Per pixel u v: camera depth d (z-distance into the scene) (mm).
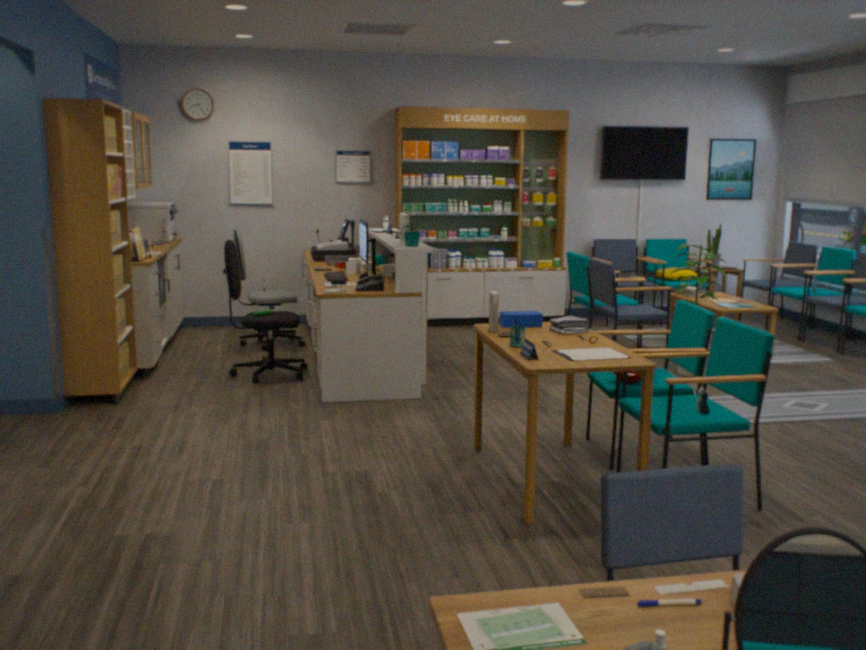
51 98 5309
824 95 8446
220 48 8094
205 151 8239
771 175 9364
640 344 7416
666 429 3878
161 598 3179
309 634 2944
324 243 7899
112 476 4416
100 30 7118
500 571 3414
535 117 8462
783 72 9171
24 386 5476
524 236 8959
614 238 9164
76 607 3110
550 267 8713
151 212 7806
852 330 8238
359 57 8341
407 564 3467
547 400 5927
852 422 5470
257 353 7329
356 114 8435
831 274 8277
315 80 8305
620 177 8971
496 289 8631
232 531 3766
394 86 8452
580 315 9250
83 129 5375
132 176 6648
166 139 8154
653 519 2253
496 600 1694
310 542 3662
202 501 4098
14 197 5261
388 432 5185
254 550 3582
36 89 5174
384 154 8556
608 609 1663
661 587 1750
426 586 3287
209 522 3858
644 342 7900
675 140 9007
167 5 5976
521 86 8683
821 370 6882
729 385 4166
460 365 6949
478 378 4787
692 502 2277
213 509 4004
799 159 8949
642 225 9195
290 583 3302
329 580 3328
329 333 5758
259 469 4536
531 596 1711
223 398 5908
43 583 3285
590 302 7323
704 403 4053
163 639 2905
